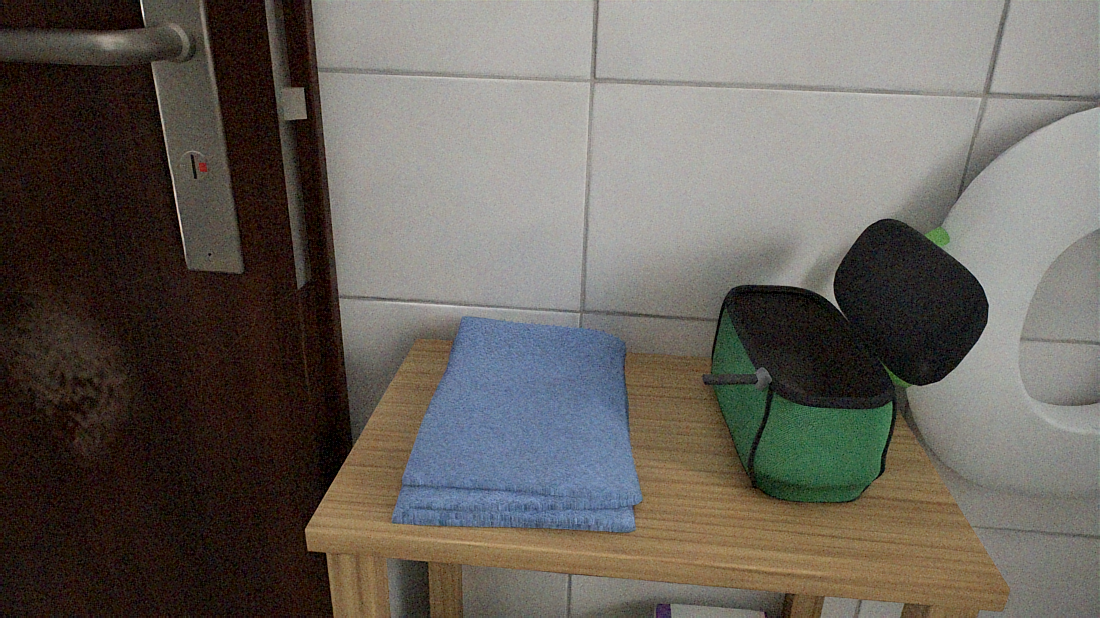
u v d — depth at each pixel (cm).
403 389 62.5
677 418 59.5
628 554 45.3
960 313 44.9
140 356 58.3
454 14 60.2
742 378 47.0
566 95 61.8
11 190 54.1
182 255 54.3
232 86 49.0
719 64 59.7
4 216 55.0
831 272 65.6
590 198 65.0
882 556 45.7
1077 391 67.7
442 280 69.3
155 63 48.3
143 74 49.4
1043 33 56.7
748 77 59.9
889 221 56.7
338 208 67.5
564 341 64.9
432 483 47.8
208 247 53.0
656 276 67.2
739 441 51.0
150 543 66.0
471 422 54.2
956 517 49.2
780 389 46.6
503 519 46.7
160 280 55.4
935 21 57.1
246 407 58.9
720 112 61.2
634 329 69.4
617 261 67.0
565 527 47.1
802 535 47.3
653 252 66.4
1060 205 56.8
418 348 69.4
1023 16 56.4
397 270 69.3
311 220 54.8
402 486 49.9
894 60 58.4
